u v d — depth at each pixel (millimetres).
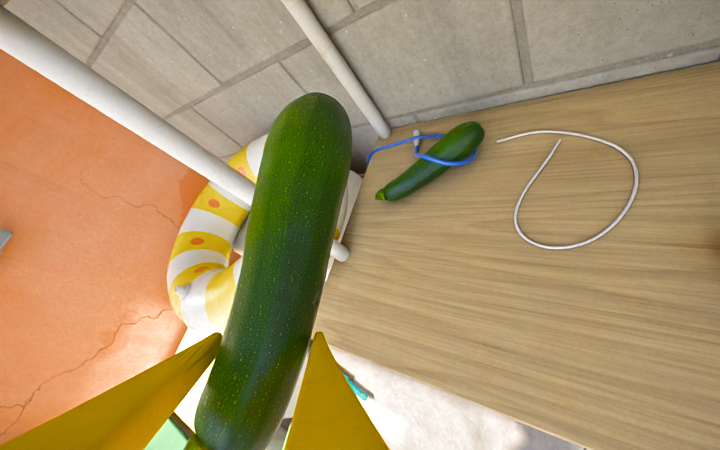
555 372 290
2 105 793
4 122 796
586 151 375
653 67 372
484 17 380
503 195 409
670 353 254
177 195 1138
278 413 108
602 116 385
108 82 254
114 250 990
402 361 377
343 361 1295
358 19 437
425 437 991
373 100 570
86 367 942
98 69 772
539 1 347
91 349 950
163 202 1101
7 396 813
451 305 376
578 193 357
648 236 300
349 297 471
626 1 323
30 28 218
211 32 542
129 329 1029
